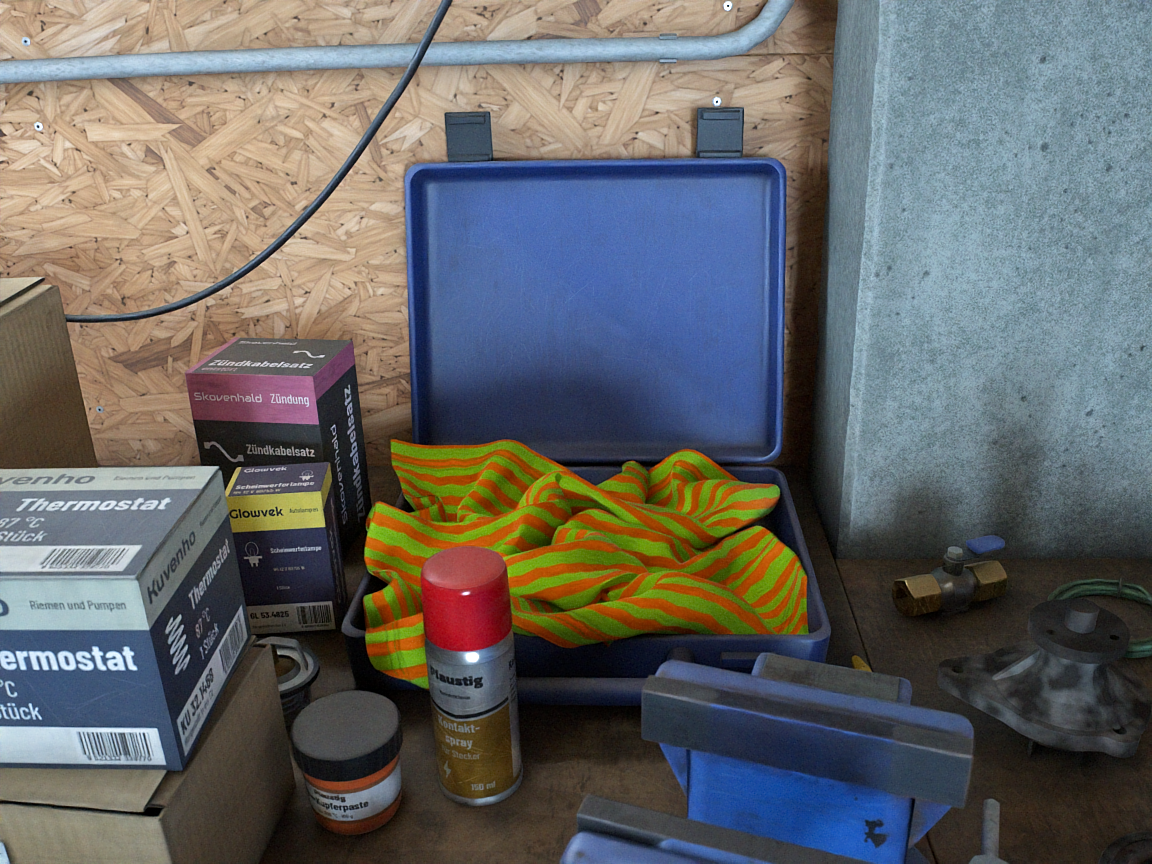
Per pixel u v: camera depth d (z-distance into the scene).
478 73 0.900
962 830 0.582
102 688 0.463
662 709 0.406
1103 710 0.606
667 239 0.925
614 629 0.660
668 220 0.922
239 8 0.887
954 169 0.739
